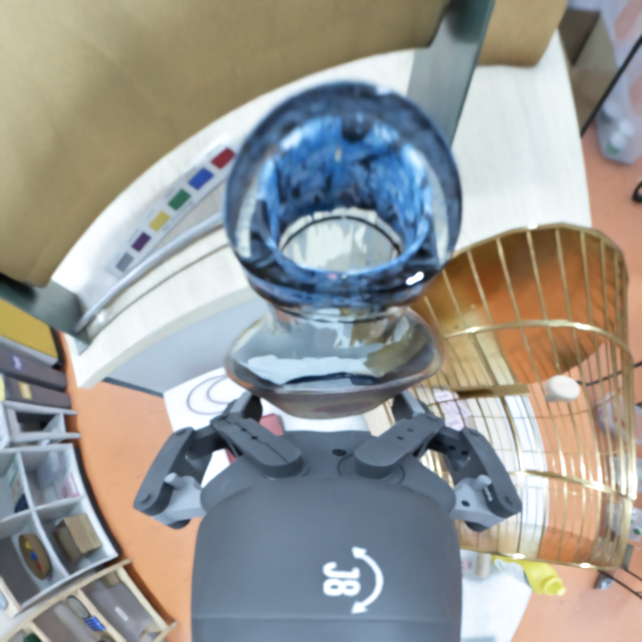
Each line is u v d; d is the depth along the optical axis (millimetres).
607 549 115
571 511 655
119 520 1011
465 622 522
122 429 504
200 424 226
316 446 53
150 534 1098
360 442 52
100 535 997
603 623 1145
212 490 55
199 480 74
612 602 973
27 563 639
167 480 54
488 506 57
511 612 476
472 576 425
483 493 57
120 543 1143
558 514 705
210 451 69
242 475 54
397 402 55
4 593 421
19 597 640
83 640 1122
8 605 485
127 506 941
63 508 715
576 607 1113
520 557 124
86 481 737
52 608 896
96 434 465
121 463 705
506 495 51
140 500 54
